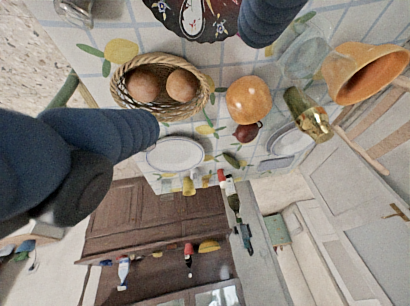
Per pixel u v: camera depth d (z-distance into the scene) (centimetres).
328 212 237.2
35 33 97.3
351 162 191.6
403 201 157.6
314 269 411.1
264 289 194.4
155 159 75.5
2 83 114.5
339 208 219.8
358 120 192.4
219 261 206.0
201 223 189.4
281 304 188.1
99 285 194.7
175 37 41.4
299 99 54.2
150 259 207.1
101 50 41.2
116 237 181.5
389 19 48.4
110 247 176.4
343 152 199.0
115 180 222.5
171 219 189.6
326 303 394.4
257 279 199.2
